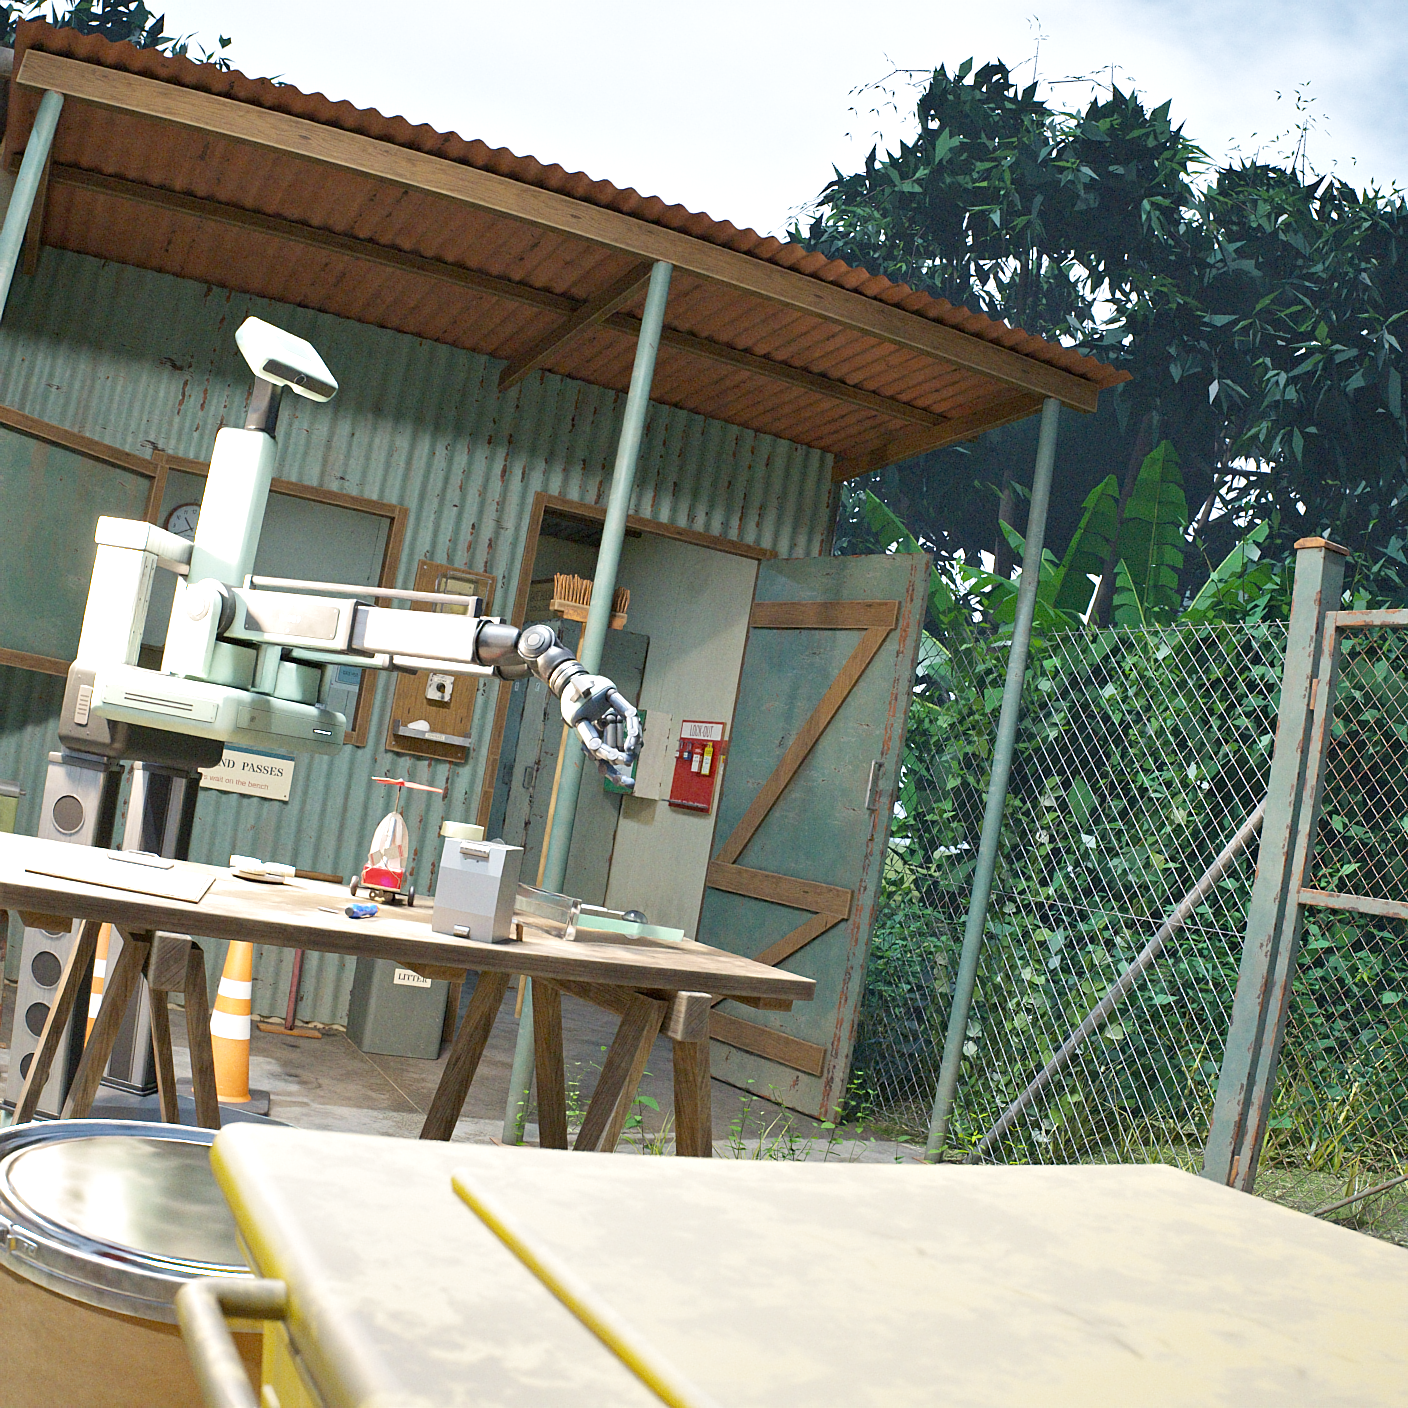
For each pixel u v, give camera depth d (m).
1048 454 4.848
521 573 5.519
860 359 5.101
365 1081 4.509
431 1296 0.446
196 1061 1.783
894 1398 0.396
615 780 2.525
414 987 5.016
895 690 5.209
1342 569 3.846
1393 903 3.400
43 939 2.514
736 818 5.787
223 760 5.027
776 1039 5.342
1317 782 3.706
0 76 3.912
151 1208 1.097
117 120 3.812
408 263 4.594
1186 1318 0.502
